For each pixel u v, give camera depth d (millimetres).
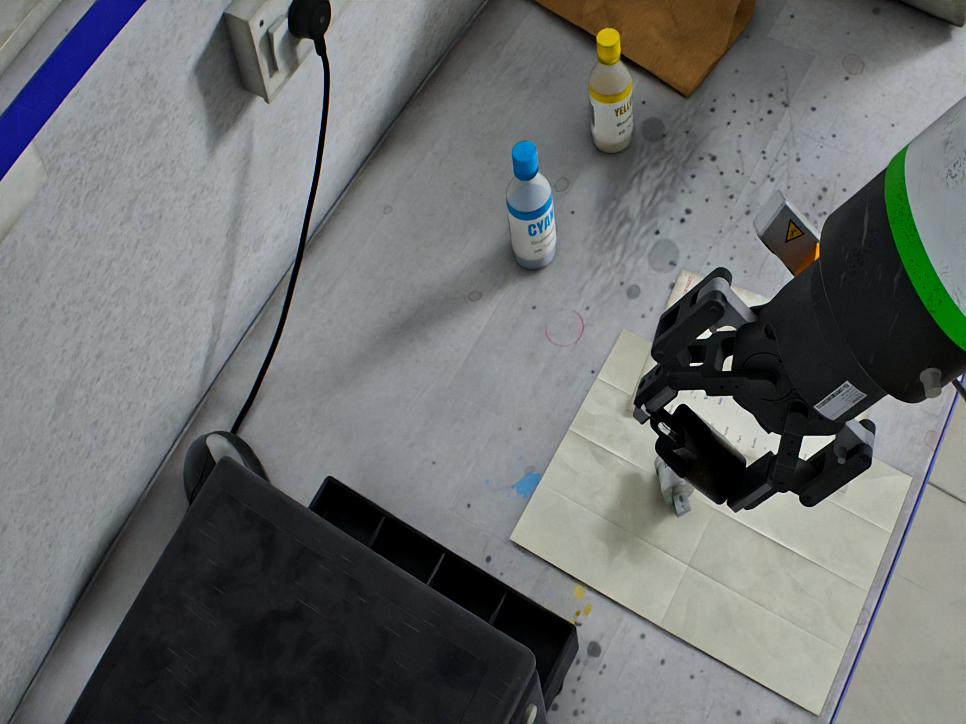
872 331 633
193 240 1042
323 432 1114
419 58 1300
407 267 1201
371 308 1178
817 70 1330
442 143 1277
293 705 822
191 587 861
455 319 1172
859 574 1053
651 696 1002
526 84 1317
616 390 1135
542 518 1074
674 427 756
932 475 1997
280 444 1107
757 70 1329
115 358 988
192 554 874
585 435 1113
